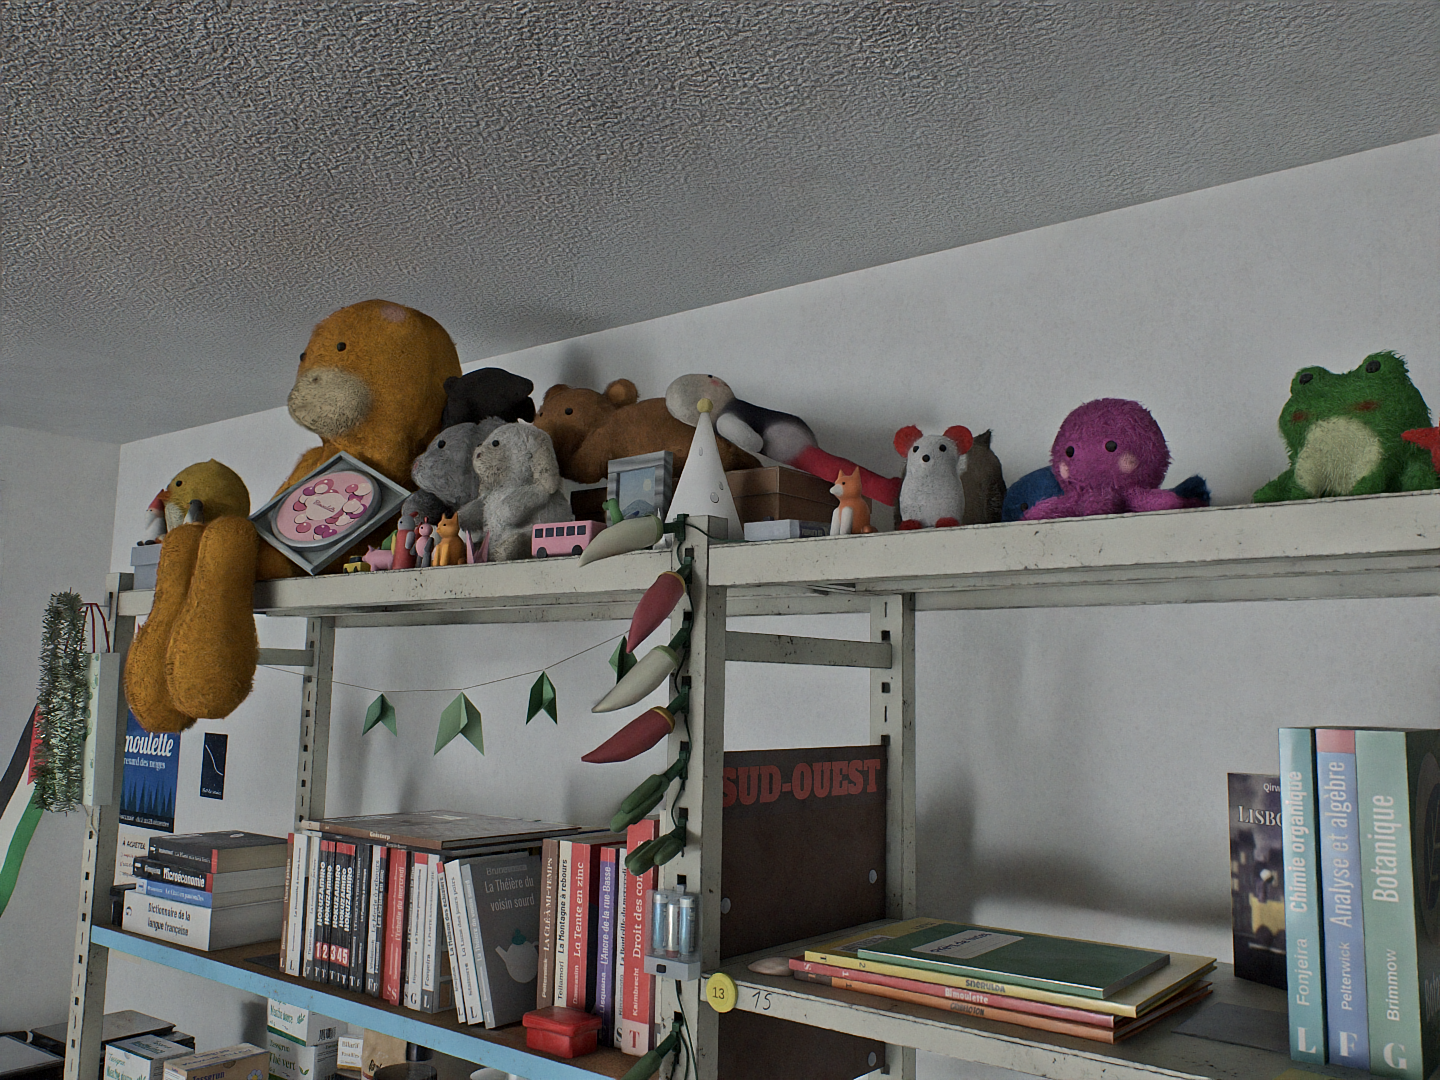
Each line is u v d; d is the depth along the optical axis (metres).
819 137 1.394
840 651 1.377
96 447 3.245
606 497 1.550
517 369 2.298
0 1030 2.974
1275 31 1.156
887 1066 1.440
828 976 1.089
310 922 1.565
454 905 1.399
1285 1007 1.044
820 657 1.345
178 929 1.756
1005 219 1.624
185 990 2.783
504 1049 1.282
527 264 1.831
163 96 1.326
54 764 1.924
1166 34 1.164
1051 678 1.568
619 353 2.131
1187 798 1.445
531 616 1.911
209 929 1.711
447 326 2.155
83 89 1.314
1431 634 1.306
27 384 2.640
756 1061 1.223
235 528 1.620
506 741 2.201
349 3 1.138
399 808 2.372
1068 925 1.518
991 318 1.681
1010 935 1.154
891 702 1.457
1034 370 1.631
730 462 1.475
